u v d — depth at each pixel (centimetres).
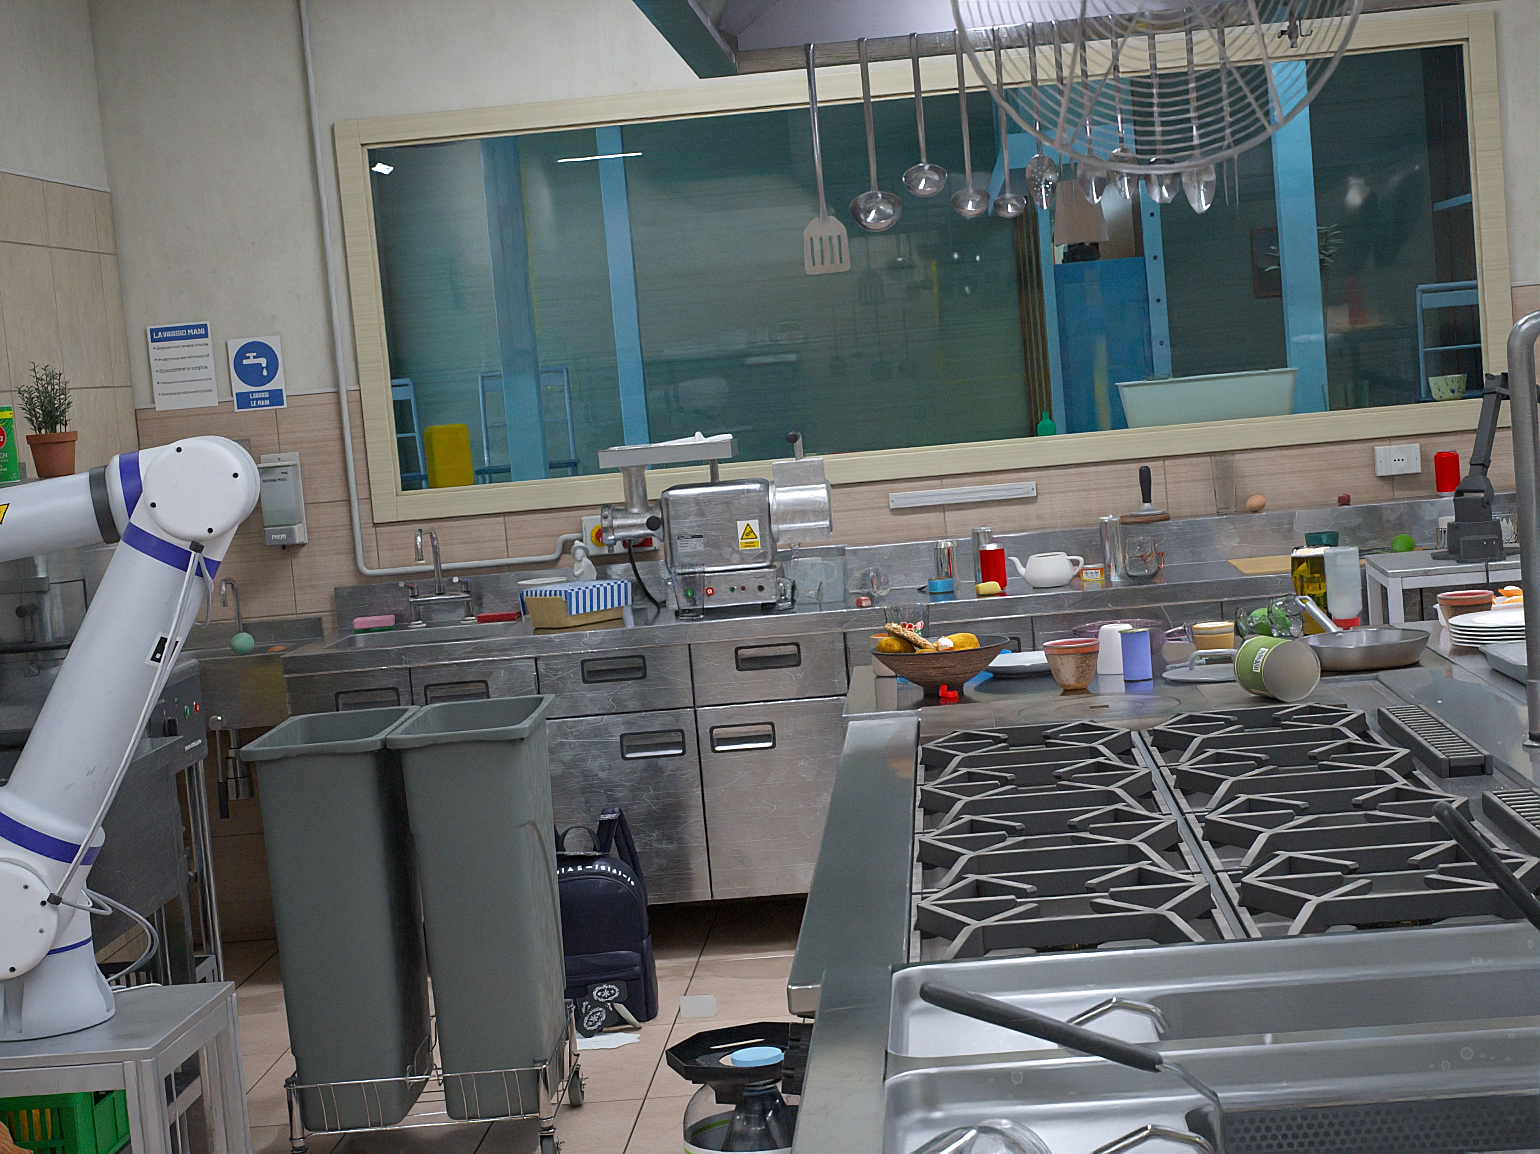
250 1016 674.4
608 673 689.6
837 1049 246.1
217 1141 386.3
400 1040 519.5
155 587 346.3
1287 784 361.5
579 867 633.0
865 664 683.8
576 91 744.1
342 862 512.6
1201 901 293.6
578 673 688.5
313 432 755.9
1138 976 274.7
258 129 750.3
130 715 348.8
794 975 283.9
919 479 746.9
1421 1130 231.9
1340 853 307.8
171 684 562.2
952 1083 236.3
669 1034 618.5
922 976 275.8
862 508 748.5
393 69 746.6
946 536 743.6
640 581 724.3
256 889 768.3
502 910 512.9
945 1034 263.8
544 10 742.7
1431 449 737.8
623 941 630.8
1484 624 483.3
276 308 754.3
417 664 688.8
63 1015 363.7
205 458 344.5
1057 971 275.3
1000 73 545.3
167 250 754.8
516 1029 515.6
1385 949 273.1
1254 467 741.1
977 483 746.0
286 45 747.8
